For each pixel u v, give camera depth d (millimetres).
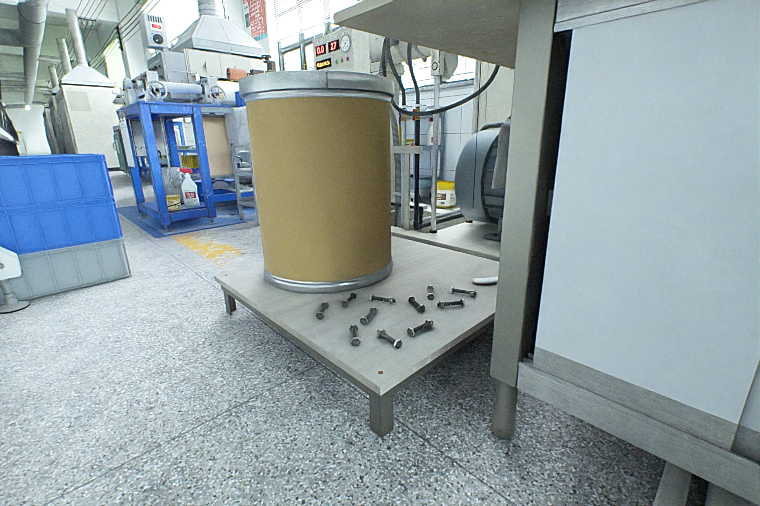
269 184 923
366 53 1400
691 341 414
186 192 2366
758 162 346
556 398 548
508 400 621
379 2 492
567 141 464
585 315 494
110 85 7617
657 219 413
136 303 1233
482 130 1616
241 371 857
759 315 368
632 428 477
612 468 588
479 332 839
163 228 2317
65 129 7495
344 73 821
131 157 2269
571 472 583
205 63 2734
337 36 1402
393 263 1193
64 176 1276
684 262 403
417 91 1403
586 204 463
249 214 2712
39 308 1208
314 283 958
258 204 1001
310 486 568
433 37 651
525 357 593
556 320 525
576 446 632
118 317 1135
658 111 392
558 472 583
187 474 592
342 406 738
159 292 1321
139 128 2567
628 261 443
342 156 881
